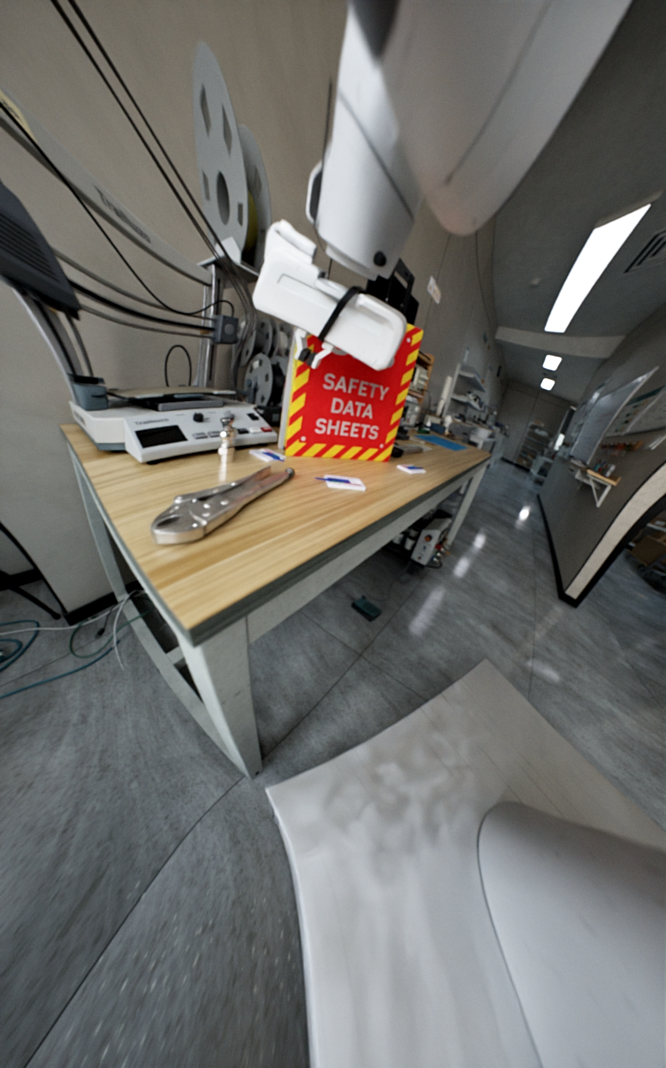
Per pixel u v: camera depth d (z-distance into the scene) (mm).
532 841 166
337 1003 136
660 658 1271
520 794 227
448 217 143
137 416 365
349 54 142
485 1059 140
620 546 1280
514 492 4285
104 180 470
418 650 1098
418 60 103
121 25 463
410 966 147
